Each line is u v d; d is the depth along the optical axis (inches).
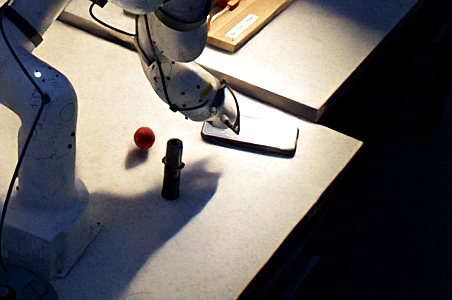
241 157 61.15
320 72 68.08
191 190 58.42
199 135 63.09
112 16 74.70
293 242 59.44
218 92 58.38
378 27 73.39
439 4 89.68
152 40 56.20
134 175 59.61
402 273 92.33
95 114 65.05
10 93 49.69
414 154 107.90
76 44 72.67
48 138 49.39
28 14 52.18
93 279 52.15
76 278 52.21
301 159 60.99
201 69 57.78
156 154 61.38
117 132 63.35
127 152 61.55
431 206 100.51
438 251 94.87
